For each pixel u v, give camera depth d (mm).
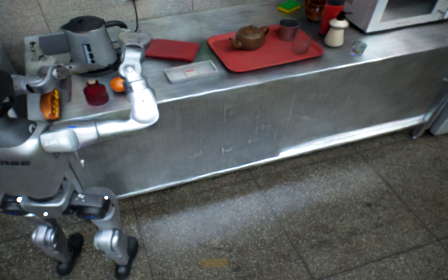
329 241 1789
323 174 2083
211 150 1712
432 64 1760
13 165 935
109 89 1368
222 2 1827
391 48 1563
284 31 1561
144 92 974
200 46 1578
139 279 1658
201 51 1550
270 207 1928
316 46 1548
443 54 1724
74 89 1369
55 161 995
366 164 2135
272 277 1664
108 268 1695
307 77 1460
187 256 1736
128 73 981
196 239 1798
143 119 961
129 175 1668
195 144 1639
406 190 2003
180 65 1477
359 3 1615
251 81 1401
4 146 894
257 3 1863
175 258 1729
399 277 1662
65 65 1153
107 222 1336
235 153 1793
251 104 1543
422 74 1799
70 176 1540
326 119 1848
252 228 1840
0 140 891
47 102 1235
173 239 1799
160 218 1882
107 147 1477
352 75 1637
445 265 1702
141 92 972
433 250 1755
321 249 1760
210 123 1558
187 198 1969
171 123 1483
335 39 1537
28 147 904
